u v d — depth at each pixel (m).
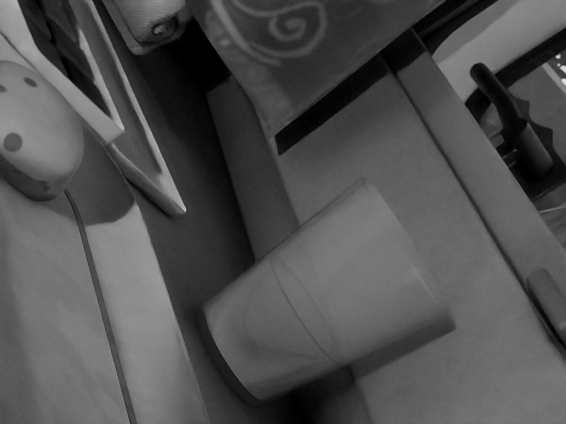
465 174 0.632
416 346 0.555
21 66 0.399
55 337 0.361
